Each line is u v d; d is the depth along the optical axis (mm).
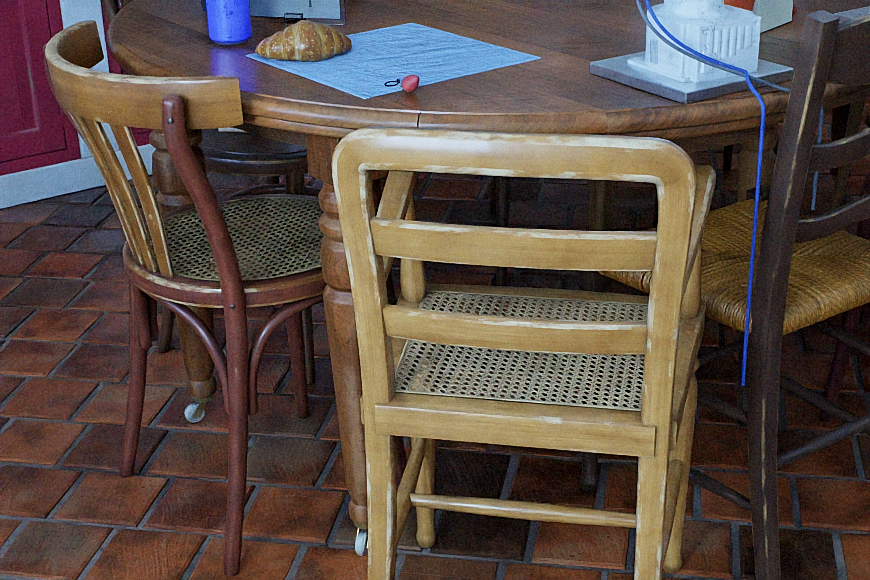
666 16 1808
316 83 1888
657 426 1615
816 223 1849
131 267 2086
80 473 2413
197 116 1816
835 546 2159
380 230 1566
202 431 2545
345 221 1567
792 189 1779
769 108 1784
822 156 1787
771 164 2551
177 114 1788
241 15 2085
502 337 1584
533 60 1975
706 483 2077
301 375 2512
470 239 1525
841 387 2631
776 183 1791
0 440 2523
